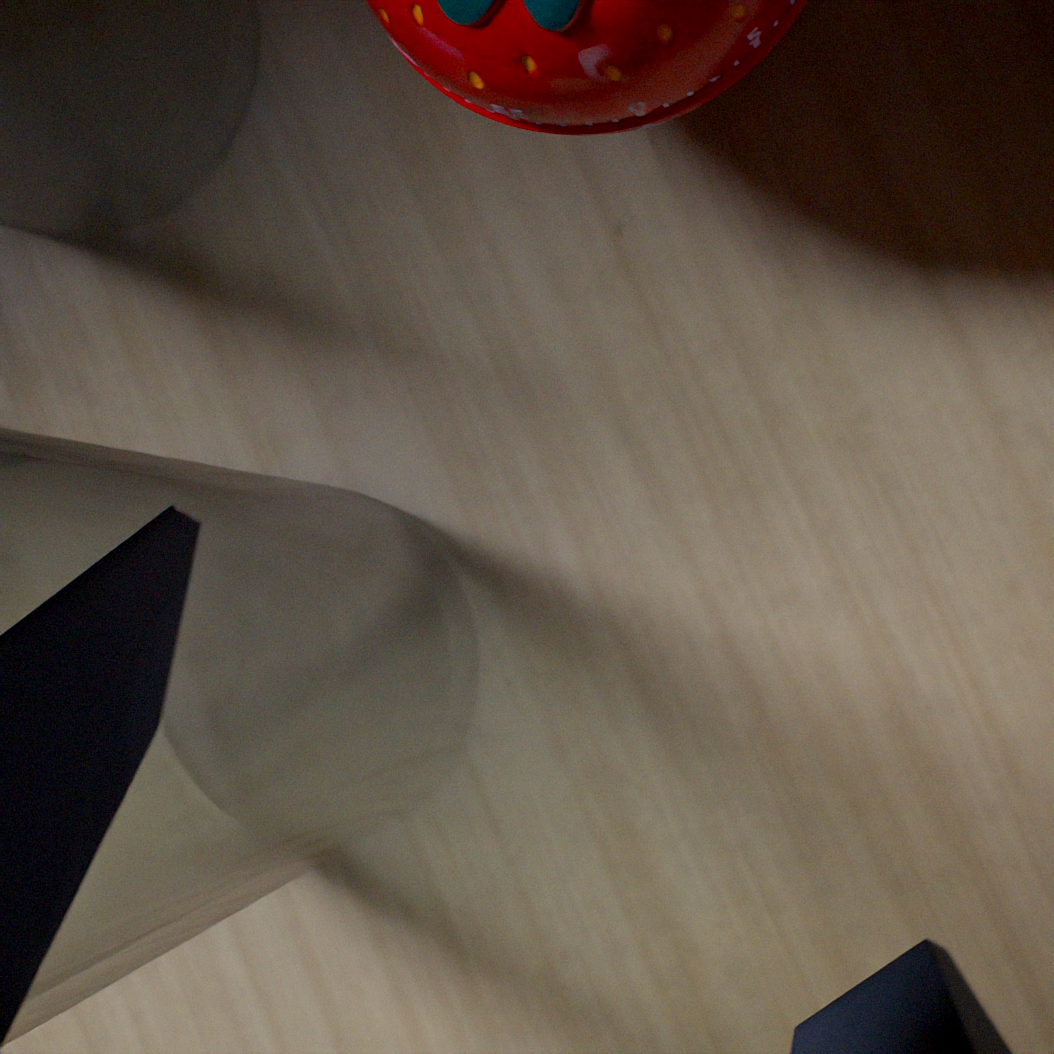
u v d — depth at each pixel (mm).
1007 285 230
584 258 247
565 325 247
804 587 237
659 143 244
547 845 247
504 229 250
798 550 238
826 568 237
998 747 230
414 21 194
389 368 255
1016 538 230
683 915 241
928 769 232
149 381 266
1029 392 229
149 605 64
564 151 248
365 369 256
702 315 242
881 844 234
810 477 237
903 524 234
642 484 244
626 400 245
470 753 250
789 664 238
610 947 244
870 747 235
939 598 232
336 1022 256
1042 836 228
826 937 236
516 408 249
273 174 260
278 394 260
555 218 248
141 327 266
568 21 184
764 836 238
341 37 258
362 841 255
